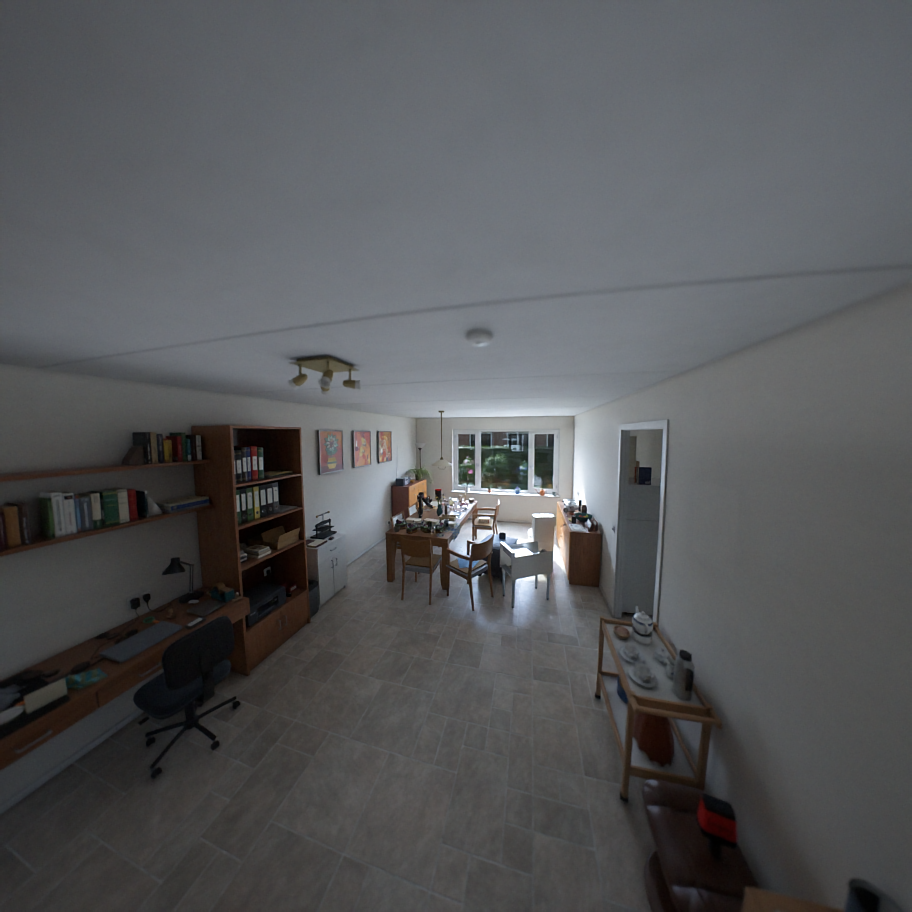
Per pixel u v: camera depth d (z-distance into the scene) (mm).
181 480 2275
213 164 391
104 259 595
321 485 3926
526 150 381
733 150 370
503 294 804
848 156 367
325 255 615
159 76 285
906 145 346
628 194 451
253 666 2434
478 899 1171
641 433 5966
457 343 1252
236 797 1520
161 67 277
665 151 376
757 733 1125
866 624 764
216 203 461
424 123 345
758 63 275
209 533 2357
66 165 377
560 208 485
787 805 966
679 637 1778
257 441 2952
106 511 1710
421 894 1186
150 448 1938
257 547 2629
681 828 1142
